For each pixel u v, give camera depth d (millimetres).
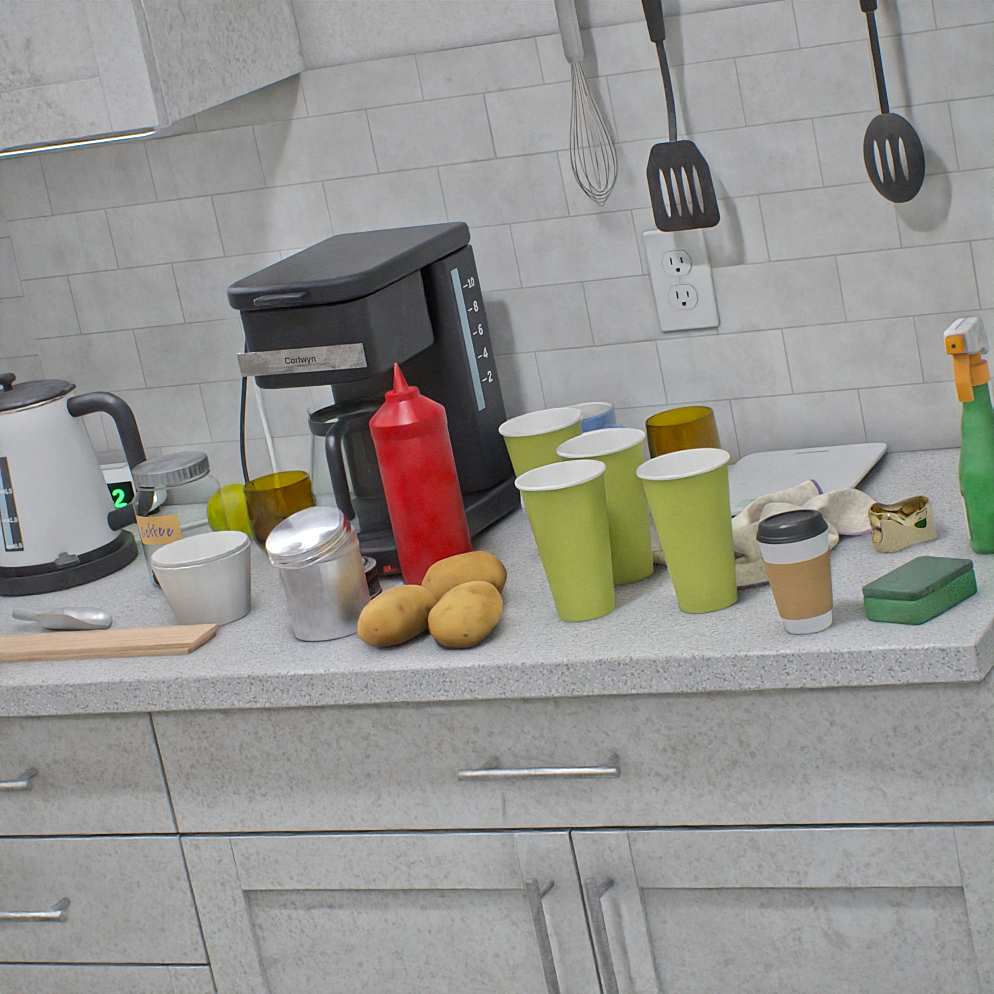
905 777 2697
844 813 2734
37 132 3191
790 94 3167
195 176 3504
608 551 2870
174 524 3244
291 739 2967
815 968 2808
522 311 3381
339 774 2956
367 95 3377
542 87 3284
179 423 3624
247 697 2930
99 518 3400
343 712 2931
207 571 3074
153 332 3598
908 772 2694
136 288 3588
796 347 3255
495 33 3298
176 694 2965
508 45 3285
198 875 3070
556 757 2845
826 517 2986
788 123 3178
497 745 2868
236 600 3102
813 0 3124
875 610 2691
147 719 3034
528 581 3041
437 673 2829
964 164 3112
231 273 3526
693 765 2785
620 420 3373
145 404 3636
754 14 3155
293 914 3045
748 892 2813
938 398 3205
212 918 3080
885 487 3120
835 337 3233
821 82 3148
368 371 3090
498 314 3395
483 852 2914
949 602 2688
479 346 3263
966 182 3117
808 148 3177
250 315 3122
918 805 2700
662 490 2784
